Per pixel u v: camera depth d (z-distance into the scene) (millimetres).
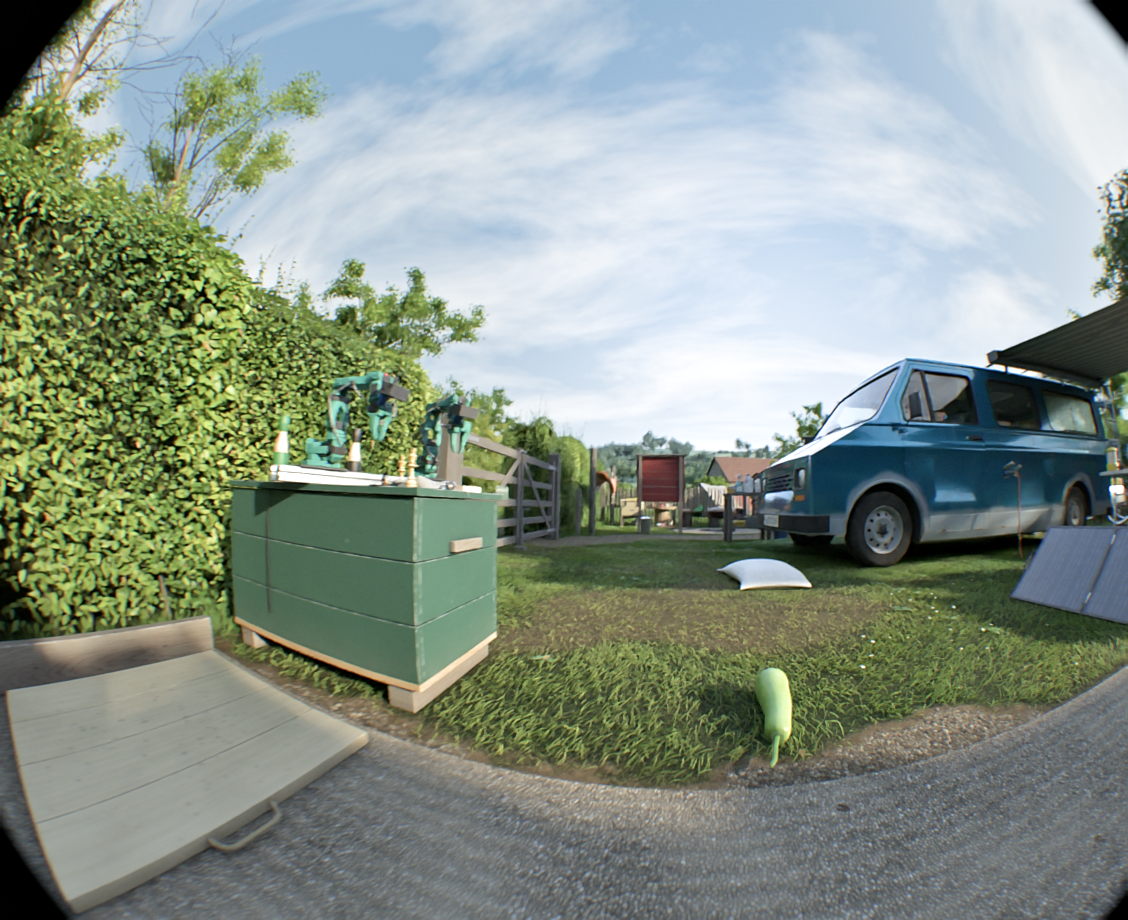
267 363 1491
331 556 850
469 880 325
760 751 644
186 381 929
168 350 875
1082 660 454
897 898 190
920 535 2511
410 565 802
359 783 481
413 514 812
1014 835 164
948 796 329
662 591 2309
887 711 678
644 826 458
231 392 1132
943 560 2591
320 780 455
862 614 1462
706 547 4659
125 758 223
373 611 812
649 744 695
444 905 271
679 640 1412
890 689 782
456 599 978
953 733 495
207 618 779
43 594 354
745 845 385
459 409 1056
